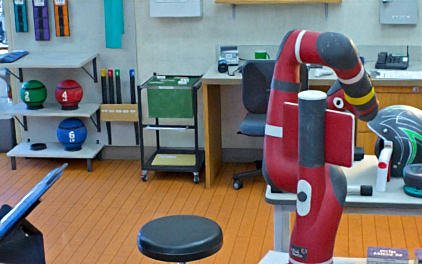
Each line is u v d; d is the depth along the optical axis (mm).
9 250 3844
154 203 4940
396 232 4402
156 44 5553
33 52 5666
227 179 5334
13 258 3852
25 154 5593
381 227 4476
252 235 4421
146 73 5623
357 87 2550
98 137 5794
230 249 4249
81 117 5772
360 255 4130
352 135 2294
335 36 2418
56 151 5631
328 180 2407
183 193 5097
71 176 5481
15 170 5641
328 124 2336
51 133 5844
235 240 4361
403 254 3264
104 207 4896
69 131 5536
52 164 5751
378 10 5251
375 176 3092
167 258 3126
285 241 3449
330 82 4818
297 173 2463
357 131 4901
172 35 5518
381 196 2880
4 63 5289
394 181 3030
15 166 5656
